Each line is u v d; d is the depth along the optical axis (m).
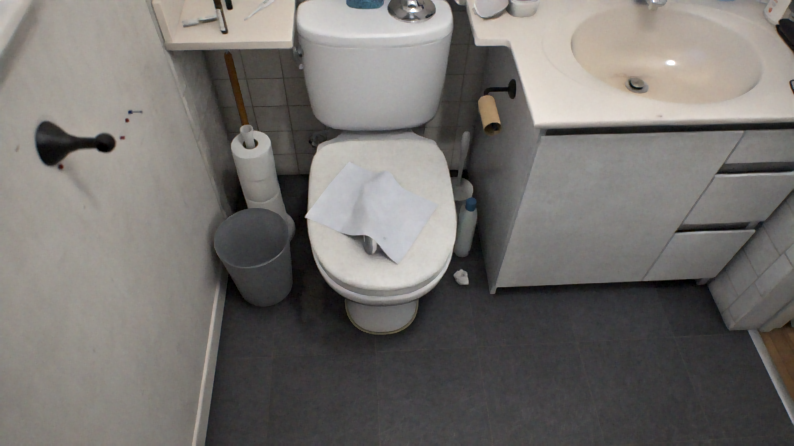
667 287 1.841
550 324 1.749
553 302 1.797
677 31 1.480
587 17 1.419
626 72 1.511
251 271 1.563
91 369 0.927
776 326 1.748
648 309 1.790
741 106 1.218
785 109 1.215
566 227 1.508
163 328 1.258
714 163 1.339
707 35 1.449
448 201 1.443
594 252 1.615
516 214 1.460
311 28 1.382
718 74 1.440
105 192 1.000
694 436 1.551
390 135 1.664
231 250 1.716
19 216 0.748
